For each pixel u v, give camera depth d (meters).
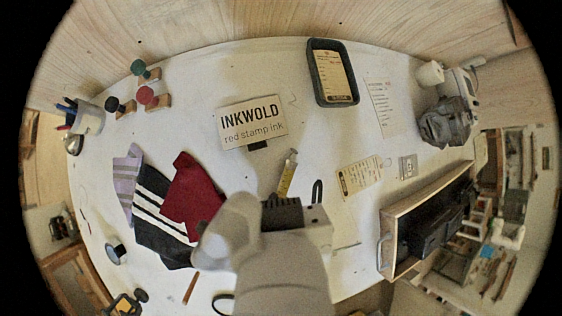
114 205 0.216
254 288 0.080
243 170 0.277
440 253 1.769
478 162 0.746
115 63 0.157
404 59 0.359
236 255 0.109
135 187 0.218
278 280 0.083
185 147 0.255
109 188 0.213
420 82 0.355
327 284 0.096
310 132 0.299
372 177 0.327
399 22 0.223
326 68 0.280
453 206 0.308
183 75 0.248
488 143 1.519
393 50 0.352
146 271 0.230
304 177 0.298
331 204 0.310
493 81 0.239
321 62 0.278
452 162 0.414
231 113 0.254
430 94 0.383
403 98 0.351
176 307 0.241
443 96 0.308
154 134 0.240
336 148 0.310
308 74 0.297
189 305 0.250
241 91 0.273
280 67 0.286
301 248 0.114
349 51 0.317
